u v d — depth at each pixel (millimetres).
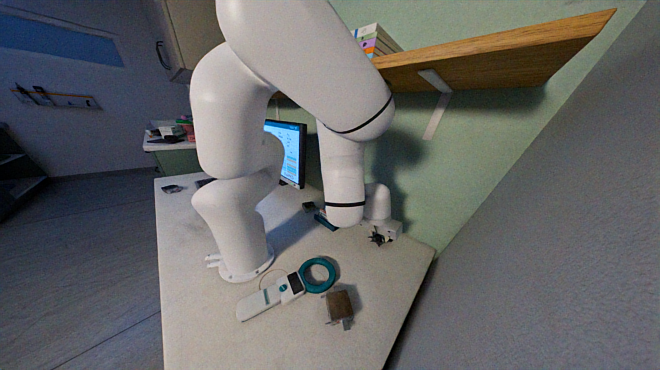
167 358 238
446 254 407
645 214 69
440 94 376
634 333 53
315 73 128
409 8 368
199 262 389
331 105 148
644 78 122
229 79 178
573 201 113
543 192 157
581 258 84
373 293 351
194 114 185
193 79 173
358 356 255
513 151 323
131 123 2006
